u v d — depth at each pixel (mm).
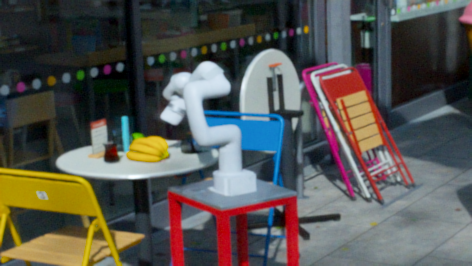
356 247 4869
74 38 4924
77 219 5419
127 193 5926
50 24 9126
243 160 6382
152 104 8810
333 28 6342
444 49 8668
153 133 7618
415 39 8107
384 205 5558
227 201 3623
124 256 4799
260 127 4404
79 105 8869
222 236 3579
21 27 7356
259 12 10428
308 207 5567
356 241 4960
